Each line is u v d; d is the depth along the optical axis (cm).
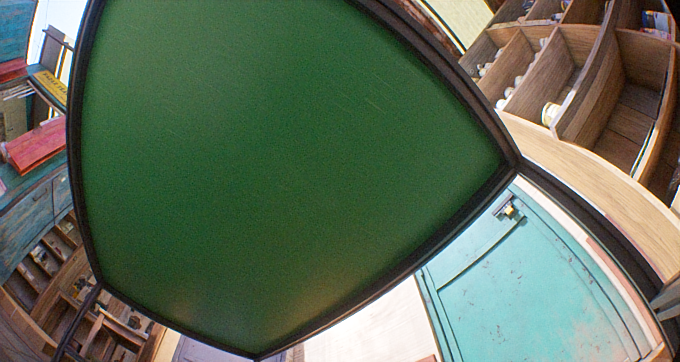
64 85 150.9
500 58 89.2
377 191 54.3
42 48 106.4
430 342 82.8
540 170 37.0
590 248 39.1
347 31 35.7
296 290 76.5
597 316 26.7
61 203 118.1
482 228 98.6
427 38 32.0
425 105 43.0
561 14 47.9
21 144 67.1
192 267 71.8
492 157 48.8
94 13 23.5
